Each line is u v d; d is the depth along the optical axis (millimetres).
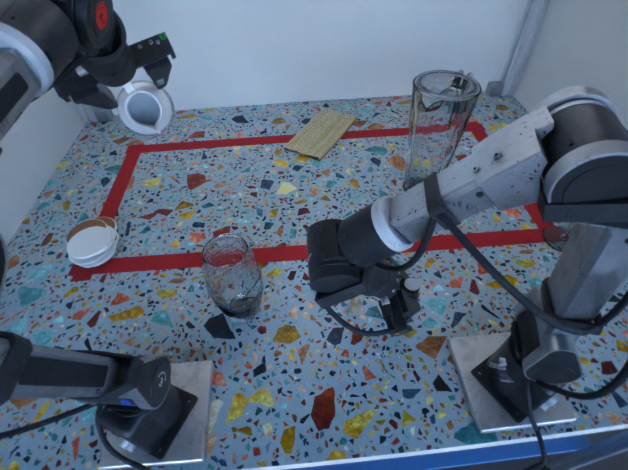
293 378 560
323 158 948
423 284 673
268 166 931
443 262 707
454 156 941
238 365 577
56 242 769
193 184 889
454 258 713
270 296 664
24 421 523
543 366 410
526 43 1045
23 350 251
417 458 913
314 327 619
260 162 944
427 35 1037
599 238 289
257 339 606
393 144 985
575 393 352
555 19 941
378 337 603
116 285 688
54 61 269
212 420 521
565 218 250
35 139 878
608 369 554
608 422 502
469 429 504
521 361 461
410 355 581
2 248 214
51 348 284
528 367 419
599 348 578
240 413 527
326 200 837
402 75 1121
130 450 464
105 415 433
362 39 1032
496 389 520
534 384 456
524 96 1102
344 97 1161
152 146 1009
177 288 680
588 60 848
